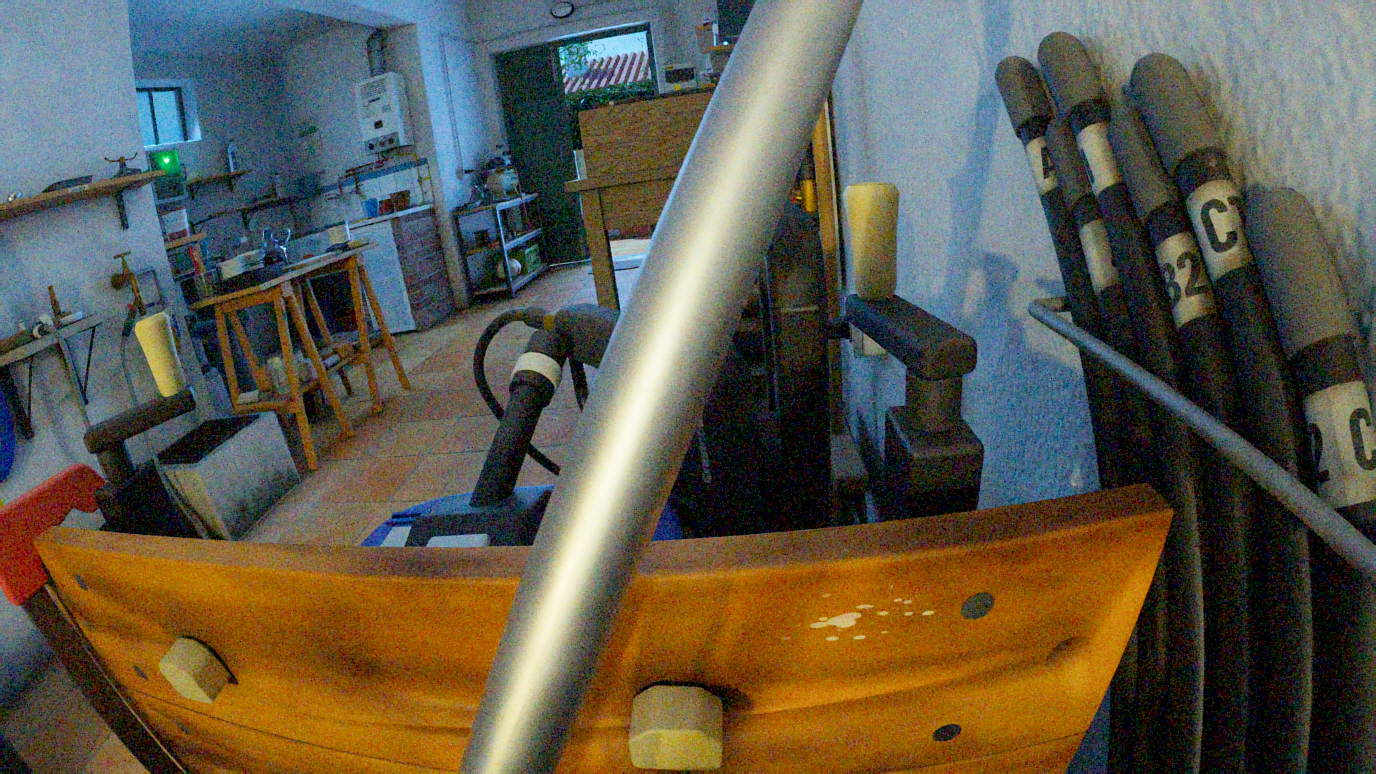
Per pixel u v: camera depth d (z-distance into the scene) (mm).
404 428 2348
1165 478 180
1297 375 121
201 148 3148
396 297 3893
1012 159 355
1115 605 174
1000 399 431
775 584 174
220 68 3215
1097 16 218
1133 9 189
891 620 178
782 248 368
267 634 210
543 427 2184
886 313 233
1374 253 99
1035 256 344
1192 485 169
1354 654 85
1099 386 236
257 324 3818
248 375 2478
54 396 1206
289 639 209
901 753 209
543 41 4692
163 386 279
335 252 2262
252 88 3595
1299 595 111
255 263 2097
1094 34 226
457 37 4242
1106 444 230
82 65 1185
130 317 1450
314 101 3854
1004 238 388
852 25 107
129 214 1510
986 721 200
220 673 221
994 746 207
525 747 107
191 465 1496
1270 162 137
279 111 3881
